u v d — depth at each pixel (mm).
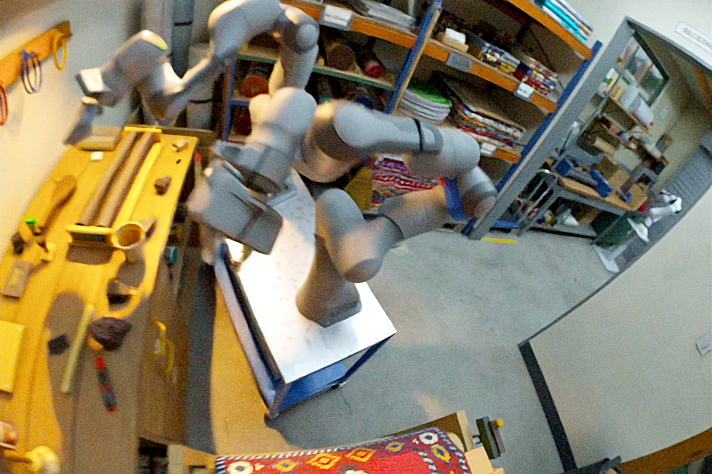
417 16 1848
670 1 883
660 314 1136
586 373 1506
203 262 1678
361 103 1636
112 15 905
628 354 1274
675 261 1089
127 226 701
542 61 1923
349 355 876
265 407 1290
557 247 3294
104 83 446
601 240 3717
